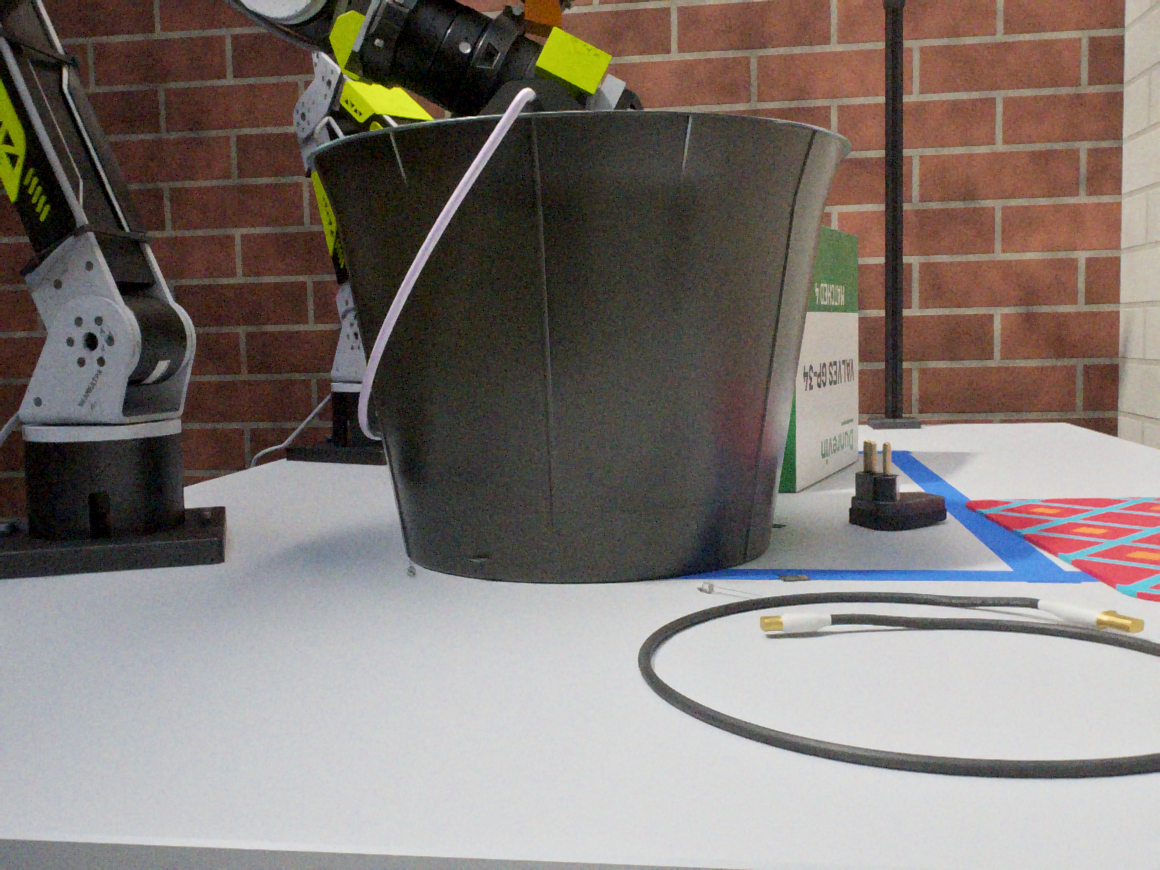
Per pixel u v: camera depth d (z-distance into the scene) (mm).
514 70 637
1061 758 354
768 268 613
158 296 746
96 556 676
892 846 297
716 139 568
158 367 722
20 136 695
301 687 444
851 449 1116
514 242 574
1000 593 572
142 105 1789
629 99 633
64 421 709
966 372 1654
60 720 412
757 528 662
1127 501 832
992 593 572
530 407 594
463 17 638
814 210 645
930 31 1620
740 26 1655
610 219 568
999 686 426
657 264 578
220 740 388
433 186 581
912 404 1669
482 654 484
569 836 307
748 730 375
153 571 677
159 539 695
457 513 629
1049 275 1627
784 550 695
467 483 619
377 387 666
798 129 596
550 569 615
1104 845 295
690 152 566
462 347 599
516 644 499
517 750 372
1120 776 339
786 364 652
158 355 716
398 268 611
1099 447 1219
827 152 630
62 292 703
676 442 605
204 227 1793
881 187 1648
